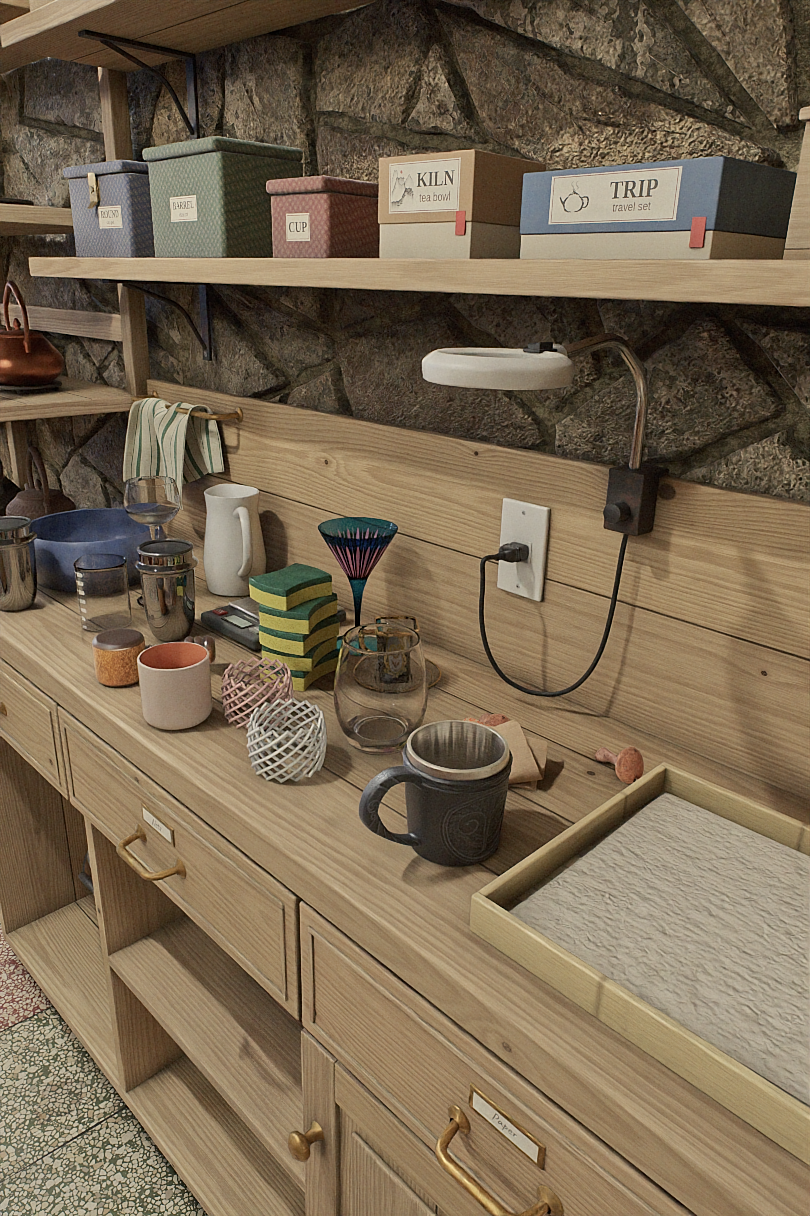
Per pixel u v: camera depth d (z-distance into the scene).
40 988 1.709
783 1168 0.507
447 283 0.800
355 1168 0.828
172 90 1.317
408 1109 0.733
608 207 0.726
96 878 1.243
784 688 0.864
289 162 1.122
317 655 1.093
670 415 0.922
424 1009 0.679
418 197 0.876
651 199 0.696
